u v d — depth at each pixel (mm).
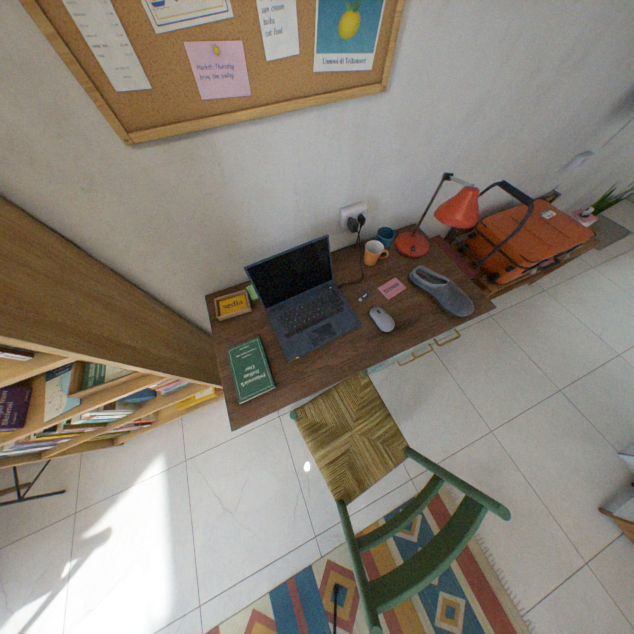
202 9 317
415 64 494
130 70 336
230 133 462
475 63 546
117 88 346
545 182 1265
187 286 792
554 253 1002
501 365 1414
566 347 1463
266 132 488
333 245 943
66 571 999
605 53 680
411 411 1293
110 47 313
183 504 1107
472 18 466
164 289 759
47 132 361
